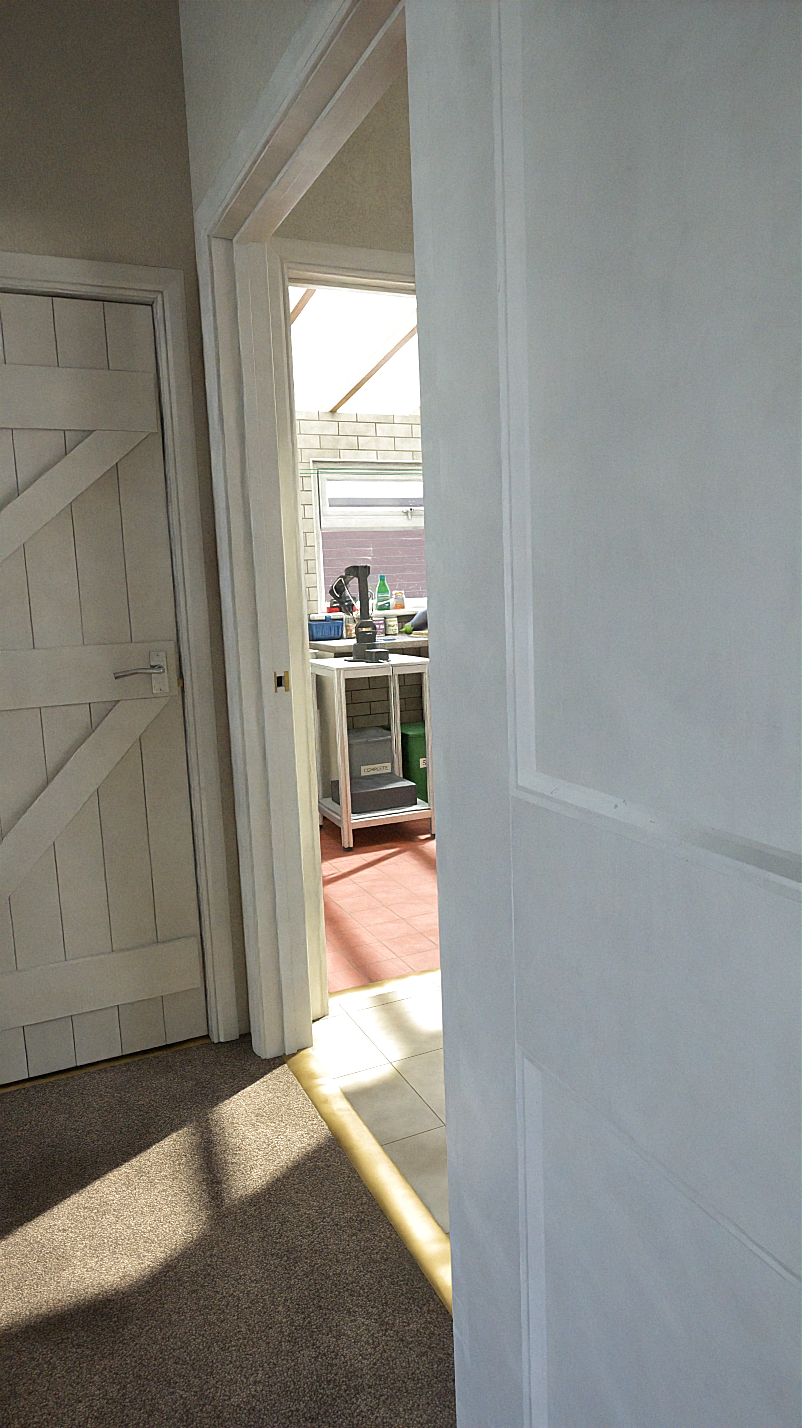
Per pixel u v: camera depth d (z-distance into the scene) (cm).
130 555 223.6
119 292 212.6
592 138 61.7
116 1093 221.9
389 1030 247.7
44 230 205.4
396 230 240.2
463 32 72.8
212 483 227.3
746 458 52.3
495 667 78.2
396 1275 160.0
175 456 222.5
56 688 218.3
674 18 53.9
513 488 73.4
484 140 71.6
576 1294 78.7
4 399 206.2
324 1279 159.8
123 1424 133.3
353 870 386.7
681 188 54.8
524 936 78.3
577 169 63.5
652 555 60.5
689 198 54.3
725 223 52.0
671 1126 62.6
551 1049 76.1
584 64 61.7
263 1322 150.9
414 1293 155.8
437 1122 204.8
